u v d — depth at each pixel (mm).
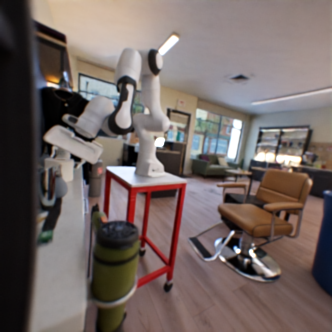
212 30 2300
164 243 1636
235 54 2783
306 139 5028
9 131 139
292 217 2822
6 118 137
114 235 292
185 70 3596
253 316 1038
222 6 1929
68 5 2264
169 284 1101
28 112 142
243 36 2351
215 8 1962
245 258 1496
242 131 6983
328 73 3132
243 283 1268
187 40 2572
